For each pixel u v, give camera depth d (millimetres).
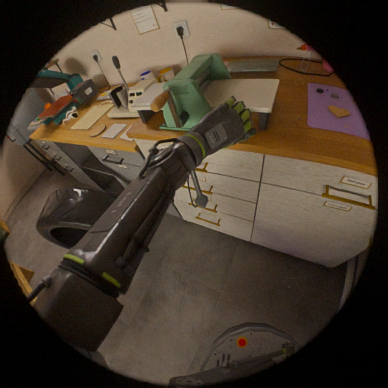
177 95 439
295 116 444
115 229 159
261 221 764
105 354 927
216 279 1054
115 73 1244
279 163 449
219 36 770
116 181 1698
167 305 1037
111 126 863
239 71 657
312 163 397
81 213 829
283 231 748
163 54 975
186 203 985
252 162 492
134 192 209
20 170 2208
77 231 1315
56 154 1395
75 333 103
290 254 933
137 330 988
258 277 995
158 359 865
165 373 808
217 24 720
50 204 857
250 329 674
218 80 532
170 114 507
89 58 1197
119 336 986
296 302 860
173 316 991
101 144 802
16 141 1721
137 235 172
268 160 458
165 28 830
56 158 1521
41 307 99
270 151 413
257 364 462
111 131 829
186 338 904
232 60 792
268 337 635
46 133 1187
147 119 629
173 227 1345
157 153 267
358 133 353
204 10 676
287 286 921
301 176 448
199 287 1053
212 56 483
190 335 909
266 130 440
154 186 217
